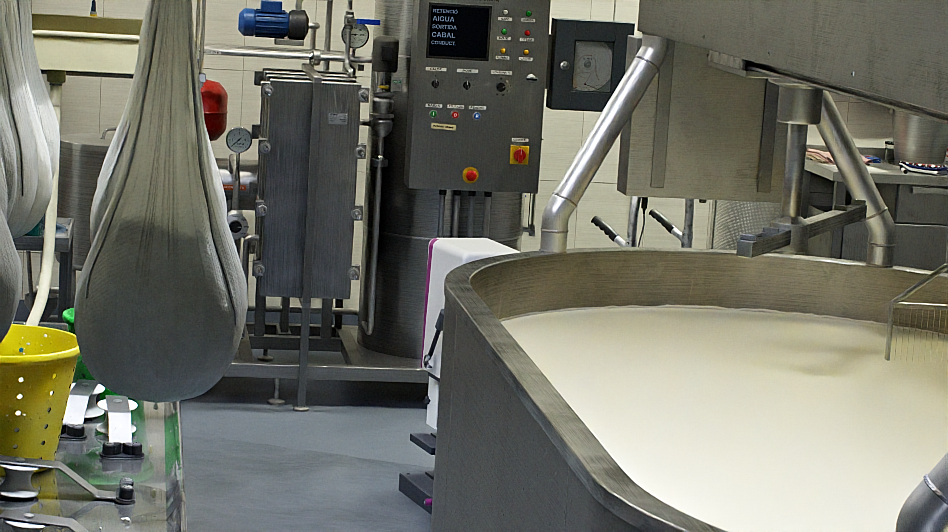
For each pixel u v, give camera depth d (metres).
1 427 3.753
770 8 5.114
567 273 6.428
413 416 8.218
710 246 9.607
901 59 4.216
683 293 6.615
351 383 8.726
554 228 6.372
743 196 6.626
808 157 9.605
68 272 6.917
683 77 6.545
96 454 3.968
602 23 8.235
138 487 3.774
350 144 8.157
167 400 2.087
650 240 9.741
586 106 8.275
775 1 5.075
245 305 2.092
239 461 7.393
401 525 6.739
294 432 7.850
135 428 4.128
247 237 8.387
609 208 9.693
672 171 6.585
